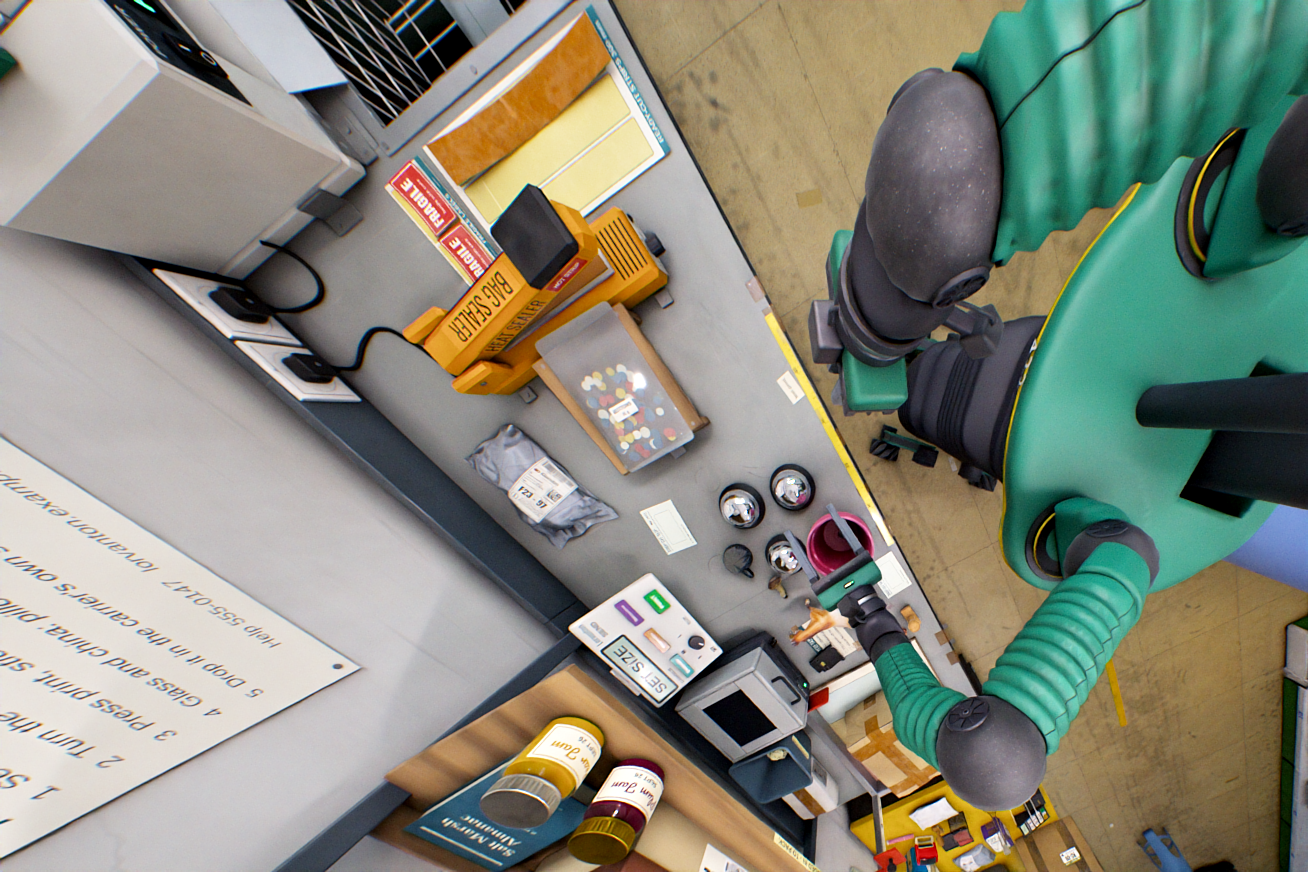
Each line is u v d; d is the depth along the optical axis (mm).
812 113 1172
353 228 598
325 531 589
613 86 563
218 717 433
